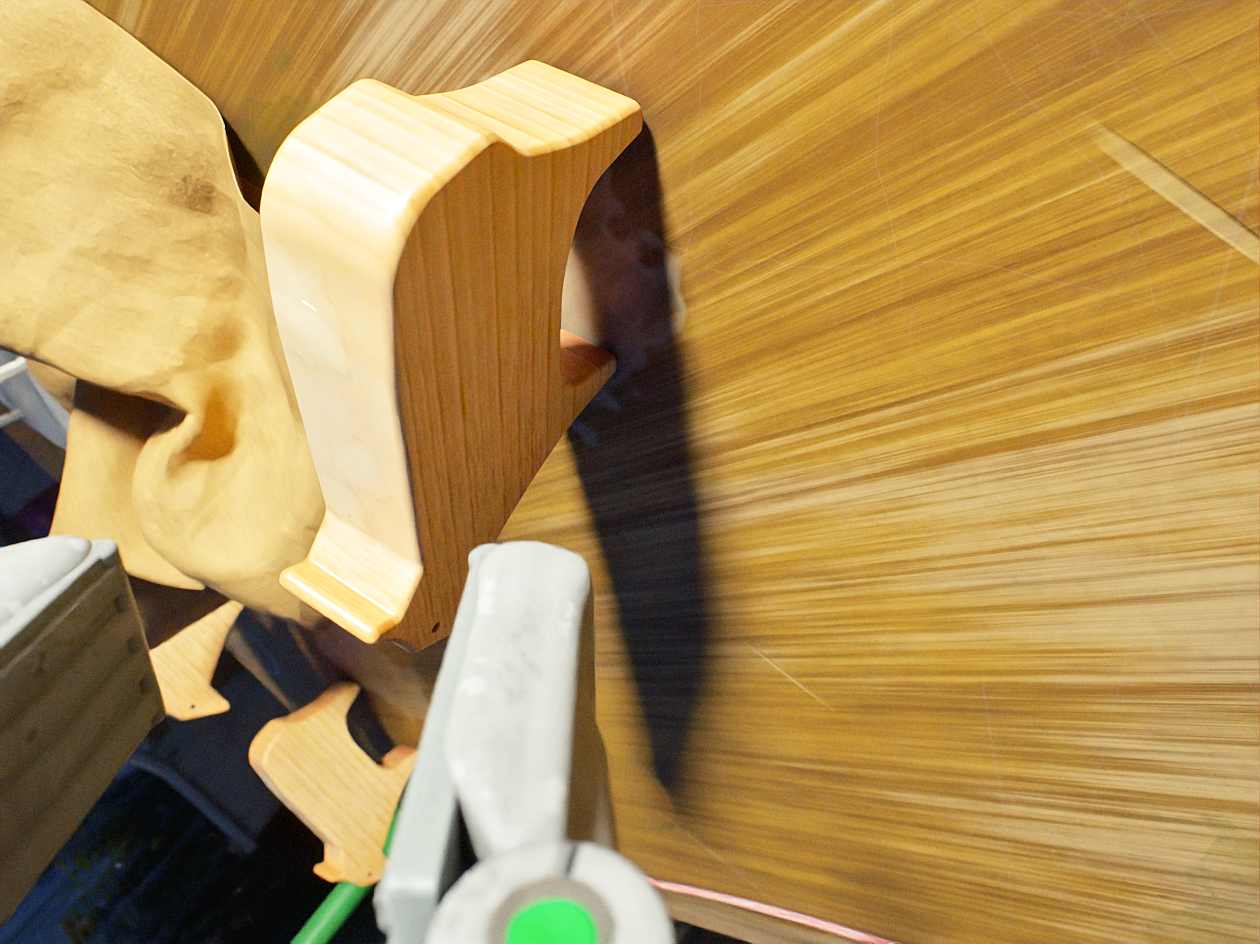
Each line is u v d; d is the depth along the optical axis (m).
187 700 0.459
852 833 0.302
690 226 0.171
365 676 0.505
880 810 0.281
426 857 0.059
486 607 0.084
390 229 0.115
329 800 0.502
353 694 0.517
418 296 0.125
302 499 0.265
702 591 0.254
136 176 0.253
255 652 0.619
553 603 0.086
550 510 0.271
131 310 0.265
